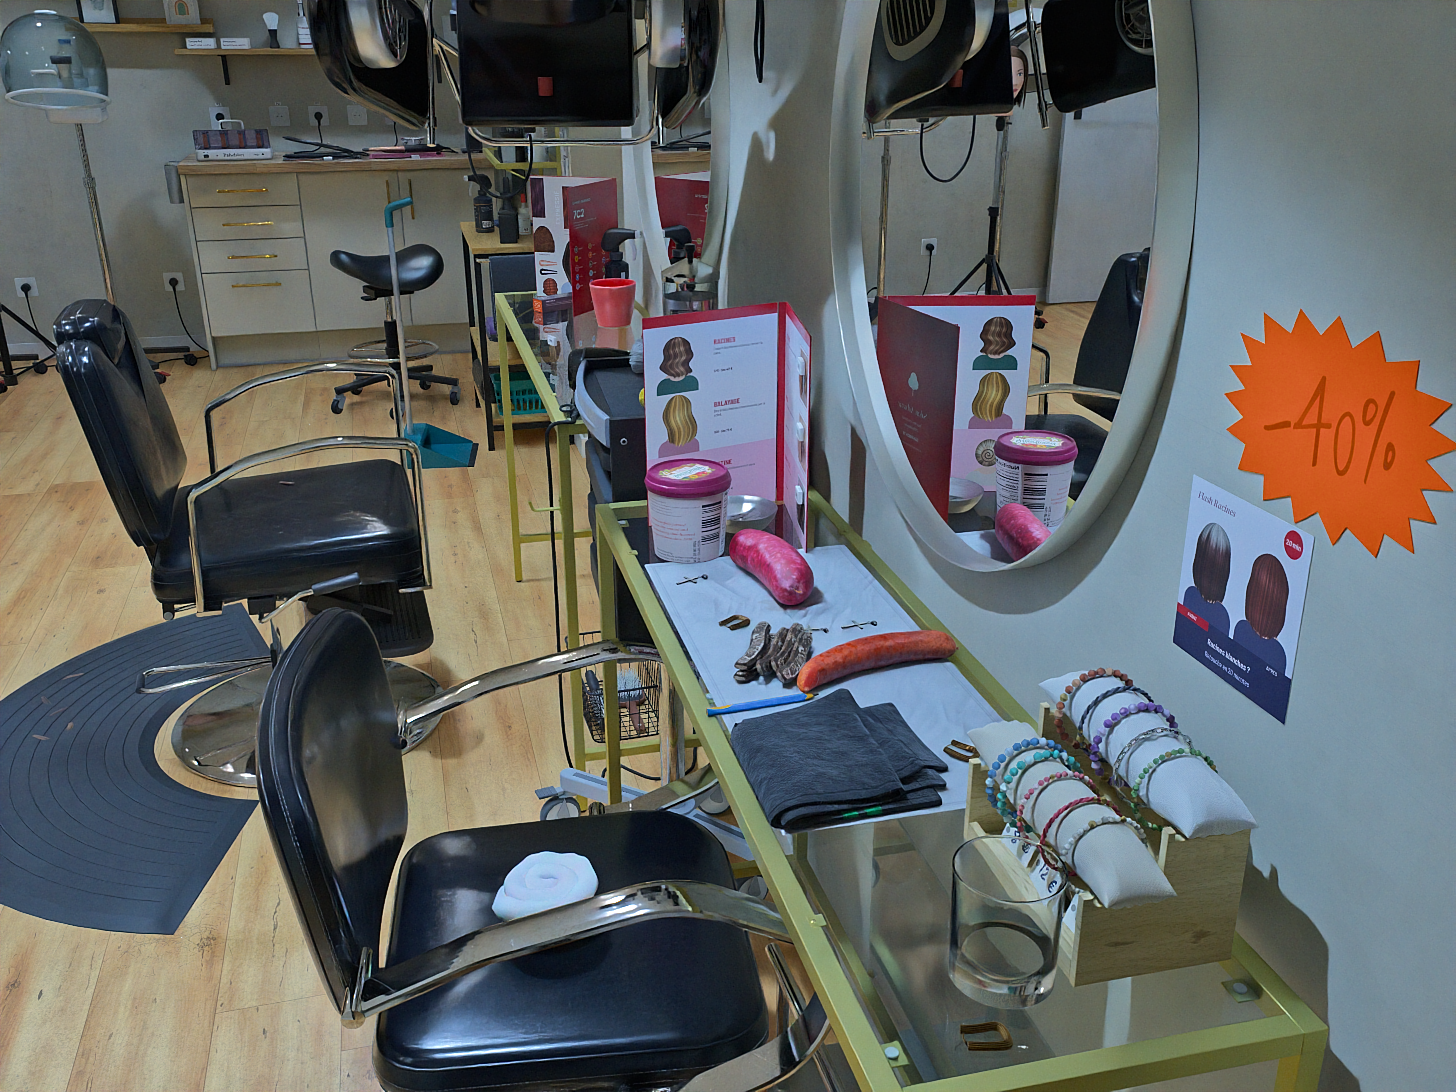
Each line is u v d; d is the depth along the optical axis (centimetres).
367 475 293.1
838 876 217.7
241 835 257.8
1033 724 135.4
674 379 182.0
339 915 128.3
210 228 565.9
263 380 296.6
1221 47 100.2
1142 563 117.5
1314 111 91.1
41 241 589.6
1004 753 110.6
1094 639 127.1
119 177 587.8
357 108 600.1
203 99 584.7
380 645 274.3
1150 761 100.4
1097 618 126.2
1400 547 87.0
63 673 318.9
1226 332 102.6
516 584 368.8
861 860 204.9
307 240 576.9
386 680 171.3
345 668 158.6
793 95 200.9
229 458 473.0
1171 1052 93.3
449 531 406.4
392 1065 141.4
